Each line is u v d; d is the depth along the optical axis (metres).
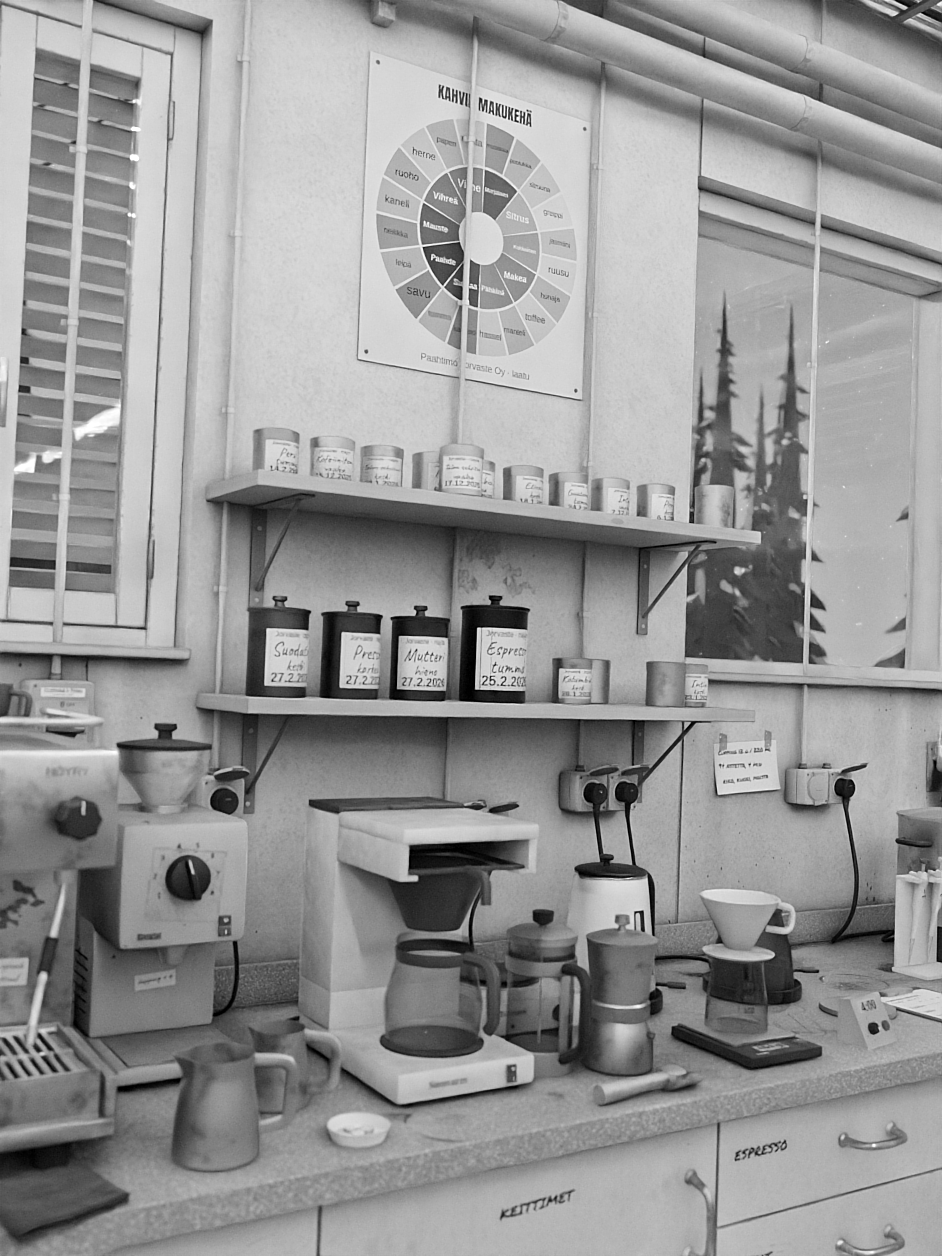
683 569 2.420
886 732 2.718
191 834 1.572
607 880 1.951
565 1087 1.586
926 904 2.353
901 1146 1.823
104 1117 1.261
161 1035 1.634
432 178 2.130
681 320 2.424
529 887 2.224
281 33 1.992
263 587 1.960
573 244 2.285
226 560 1.913
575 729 2.280
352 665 1.861
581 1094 1.561
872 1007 1.853
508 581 2.207
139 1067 1.512
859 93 2.588
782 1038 1.768
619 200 2.347
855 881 2.504
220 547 1.929
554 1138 1.446
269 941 1.965
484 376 2.181
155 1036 1.629
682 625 2.417
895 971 2.307
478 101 2.181
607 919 1.942
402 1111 1.477
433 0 2.070
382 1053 1.553
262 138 1.973
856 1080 1.710
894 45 2.755
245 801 1.941
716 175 2.475
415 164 2.113
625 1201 1.556
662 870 2.384
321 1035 1.482
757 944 2.055
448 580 2.143
